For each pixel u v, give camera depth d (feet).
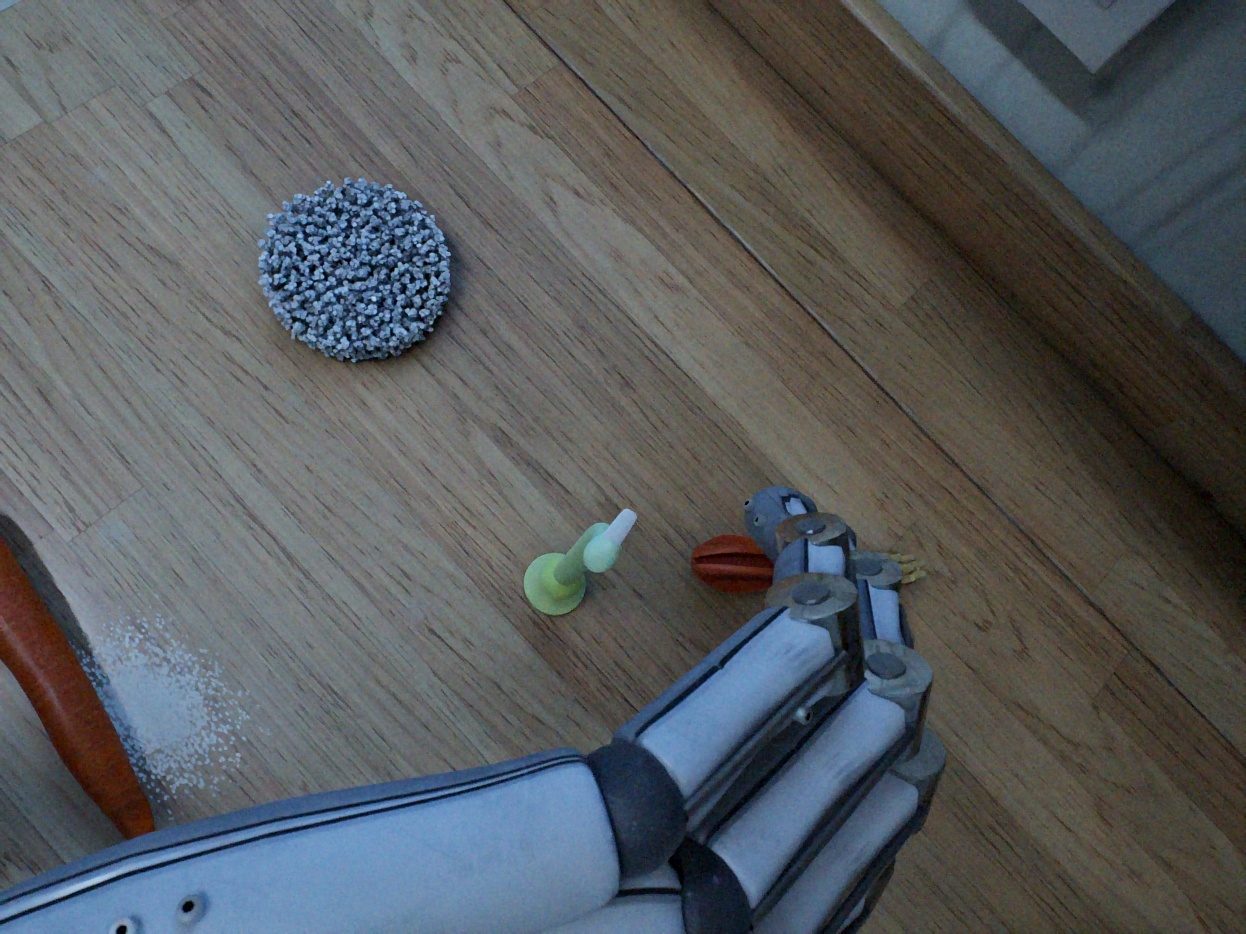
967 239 1.618
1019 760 1.433
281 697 1.255
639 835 0.341
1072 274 1.499
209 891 0.304
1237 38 1.144
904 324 1.602
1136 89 1.281
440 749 1.276
